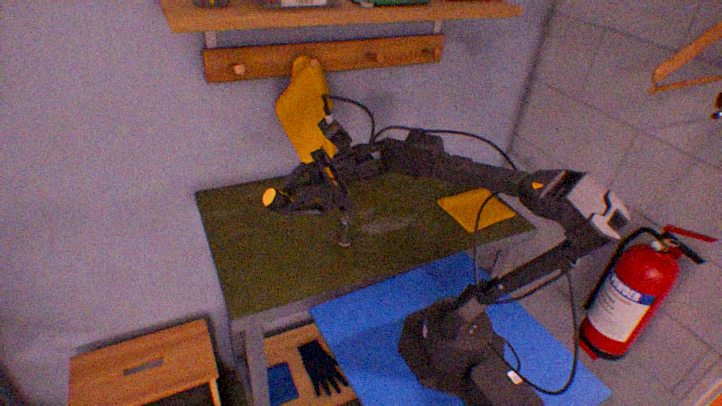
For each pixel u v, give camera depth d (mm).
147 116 1076
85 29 922
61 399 1471
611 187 1375
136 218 1217
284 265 1032
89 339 1381
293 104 1153
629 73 1251
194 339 1405
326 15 904
